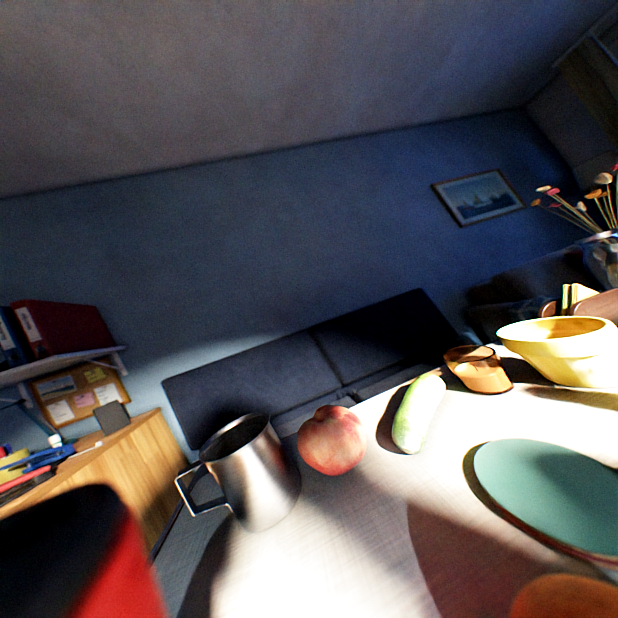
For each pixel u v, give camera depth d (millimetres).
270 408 934
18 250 1033
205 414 897
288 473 232
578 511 133
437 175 1506
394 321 1113
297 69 954
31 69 696
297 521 200
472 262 1409
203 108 979
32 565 53
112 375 986
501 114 1724
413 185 1458
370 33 914
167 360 1038
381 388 899
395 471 217
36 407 929
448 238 1418
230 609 152
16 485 502
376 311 1118
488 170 1564
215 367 959
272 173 1316
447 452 218
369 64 1037
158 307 1077
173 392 914
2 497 523
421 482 196
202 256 1157
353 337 1063
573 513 133
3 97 735
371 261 1302
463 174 1543
